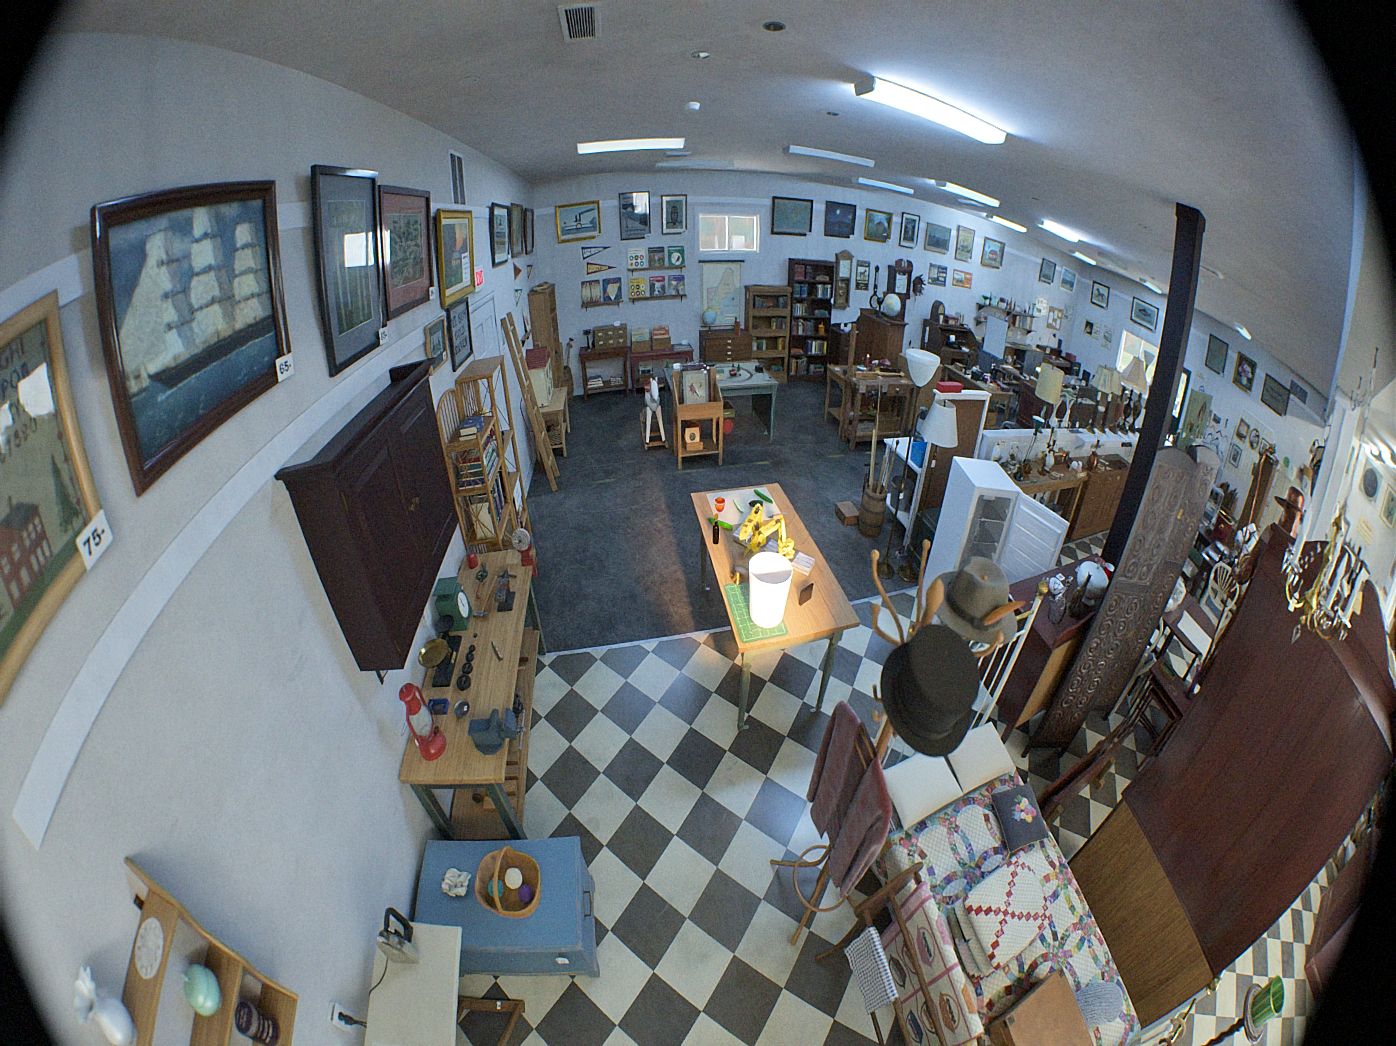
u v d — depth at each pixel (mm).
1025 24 794
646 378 7917
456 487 2923
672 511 4947
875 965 1254
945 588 1240
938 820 1754
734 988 1679
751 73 2086
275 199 883
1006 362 9050
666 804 2476
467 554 2835
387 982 995
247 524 940
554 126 3086
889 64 1606
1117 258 4897
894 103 1998
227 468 851
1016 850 1523
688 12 1357
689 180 6792
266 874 752
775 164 5749
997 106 1628
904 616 3562
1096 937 1045
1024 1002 916
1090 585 2057
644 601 3857
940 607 1182
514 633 2419
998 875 1296
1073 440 4047
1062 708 2115
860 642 3382
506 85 1936
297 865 903
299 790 1014
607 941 1869
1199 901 633
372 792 1460
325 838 1086
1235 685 698
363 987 1007
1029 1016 866
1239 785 585
